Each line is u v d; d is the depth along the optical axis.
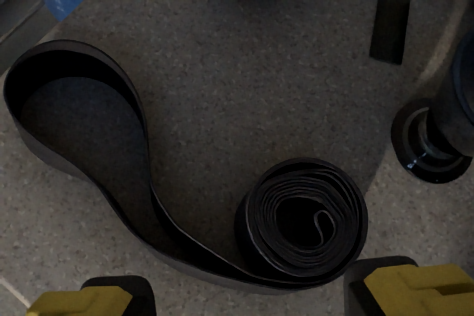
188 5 0.457
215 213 0.418
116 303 0.107
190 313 0.398
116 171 0.416
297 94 0.451
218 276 0.362
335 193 0.383
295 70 0.456
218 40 0.453
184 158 0.425
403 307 0.096
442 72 0.474
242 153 0.433
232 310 0.403
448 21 0.487
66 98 0.424
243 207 0.386
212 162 0.428
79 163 0.414
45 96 0.422
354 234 0.376
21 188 0.403
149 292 0.113
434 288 0.101
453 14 0.490
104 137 0.421
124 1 0.450
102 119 0.424
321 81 0.457
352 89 0.459
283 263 0.365
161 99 0.434
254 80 0.449
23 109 0.418
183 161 0.425
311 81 0.455
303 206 0.406
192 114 0.435
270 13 0.465
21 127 0.365
